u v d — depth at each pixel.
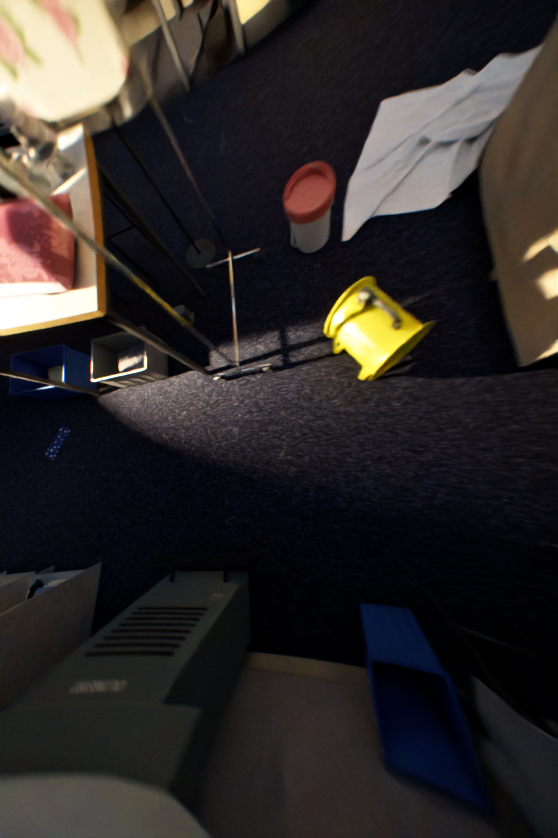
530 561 1.037
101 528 1.623
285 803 0.814
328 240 1.519
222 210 1.784
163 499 1.538
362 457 1.261
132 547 1.539
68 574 1.507
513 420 1.120
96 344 1.636
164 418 1.638
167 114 2.034
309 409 1.378
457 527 1.109
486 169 1.249
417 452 1.197
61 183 0.953
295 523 1.297
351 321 1.026
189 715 0.606
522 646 1.014
